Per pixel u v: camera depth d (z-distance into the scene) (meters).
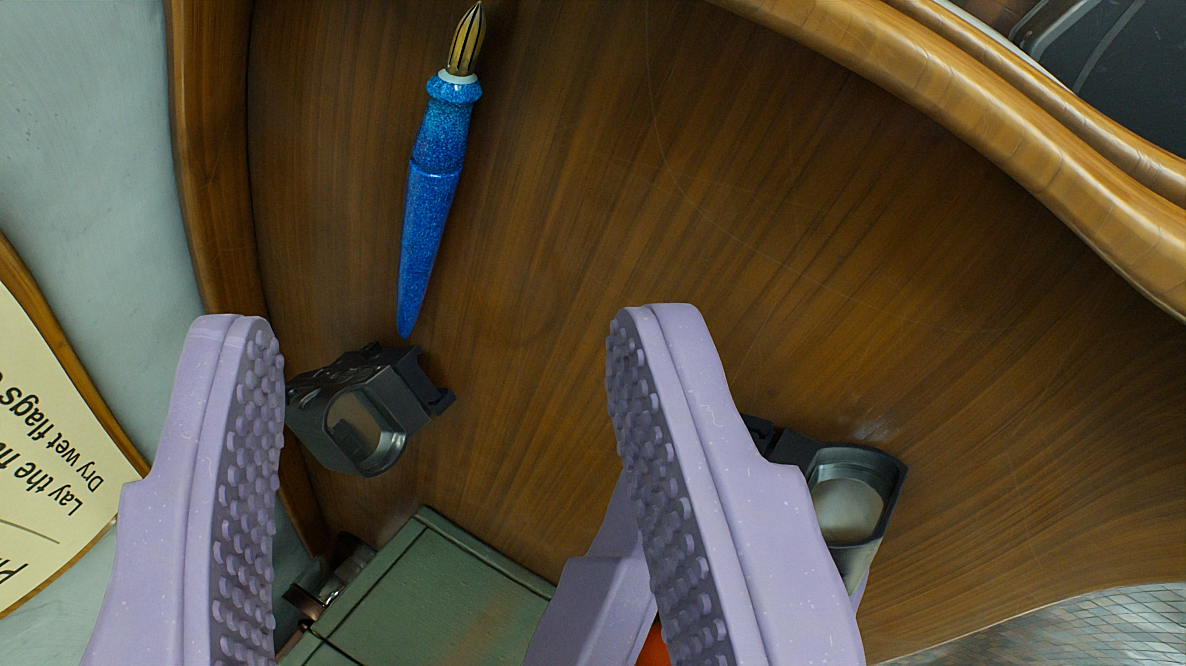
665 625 0.077
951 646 1.832
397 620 0.311
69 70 0.122
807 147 0.119
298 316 0.285
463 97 0.139
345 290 0.245
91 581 0.250
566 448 0.240
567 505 0.273
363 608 0.310
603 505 0.257
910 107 0.101
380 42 0.151
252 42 0.174
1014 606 0.173
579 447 0.235
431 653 0.304
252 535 0.071
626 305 0.175
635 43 0.121
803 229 0.132
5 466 0.160
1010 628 1.586
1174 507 0.114
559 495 0.270
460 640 0.314
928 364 0.137
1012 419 0.131
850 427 0.163
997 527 0.156
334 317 0.265
